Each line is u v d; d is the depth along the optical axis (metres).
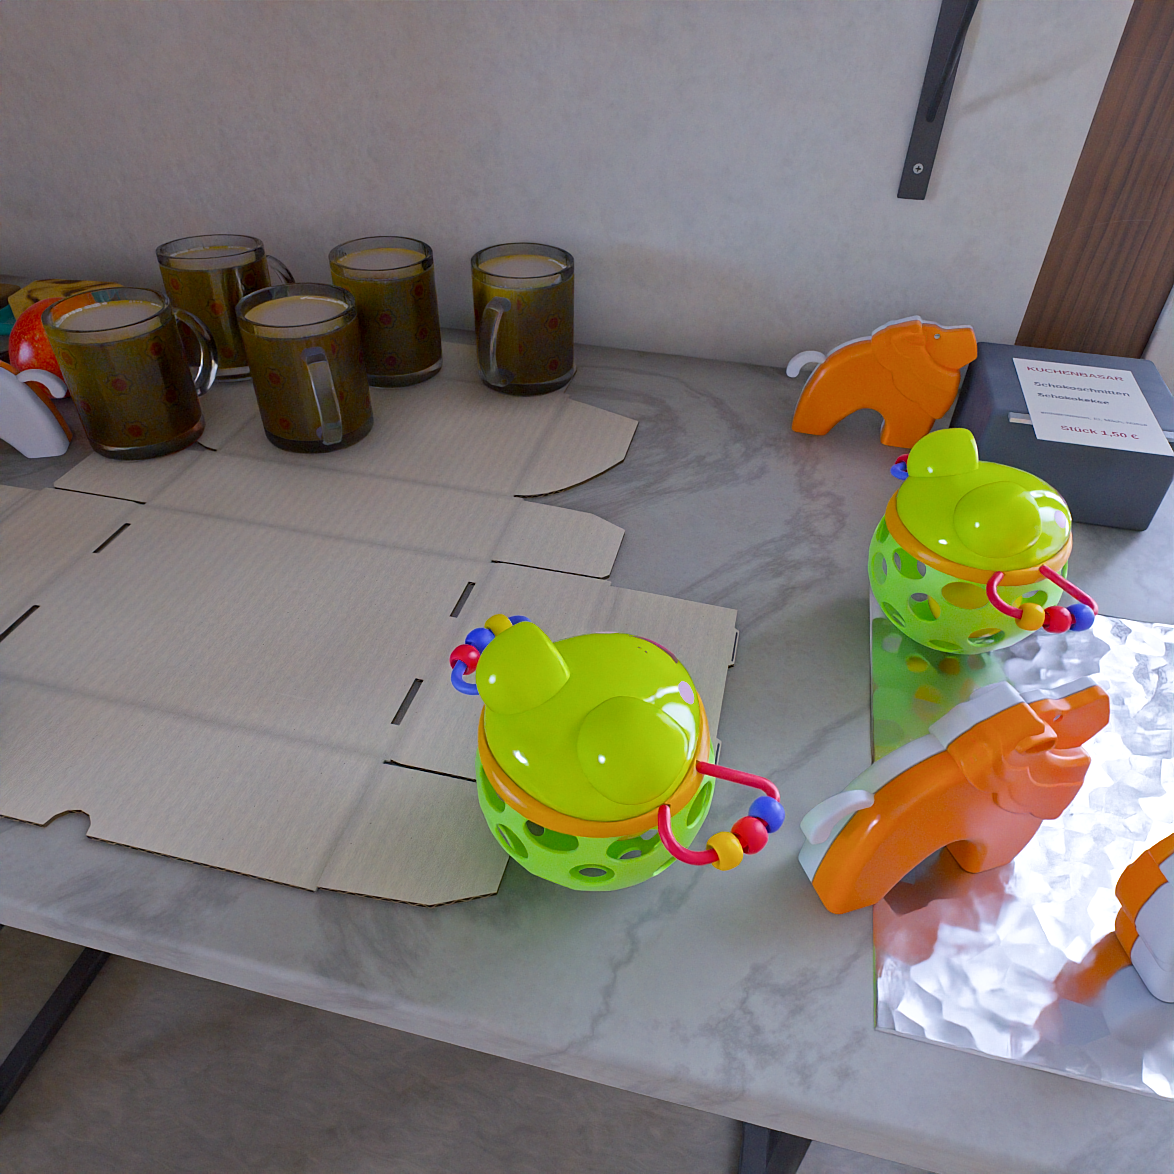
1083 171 0.623
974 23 0.587
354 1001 0.342
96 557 0.538
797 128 0.650
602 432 0.667
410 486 0.605
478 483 0.609
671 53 0.639
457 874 0.375
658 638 0.491
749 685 0.469
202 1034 1.059
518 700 0.322
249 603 0.508
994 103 0.612
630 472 0.629
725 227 0.706
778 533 0.575
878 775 0.347
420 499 0.593
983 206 0.653
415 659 0.475
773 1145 0.793
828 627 0.505
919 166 0.641
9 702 0.446
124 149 0.786
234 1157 0.960
